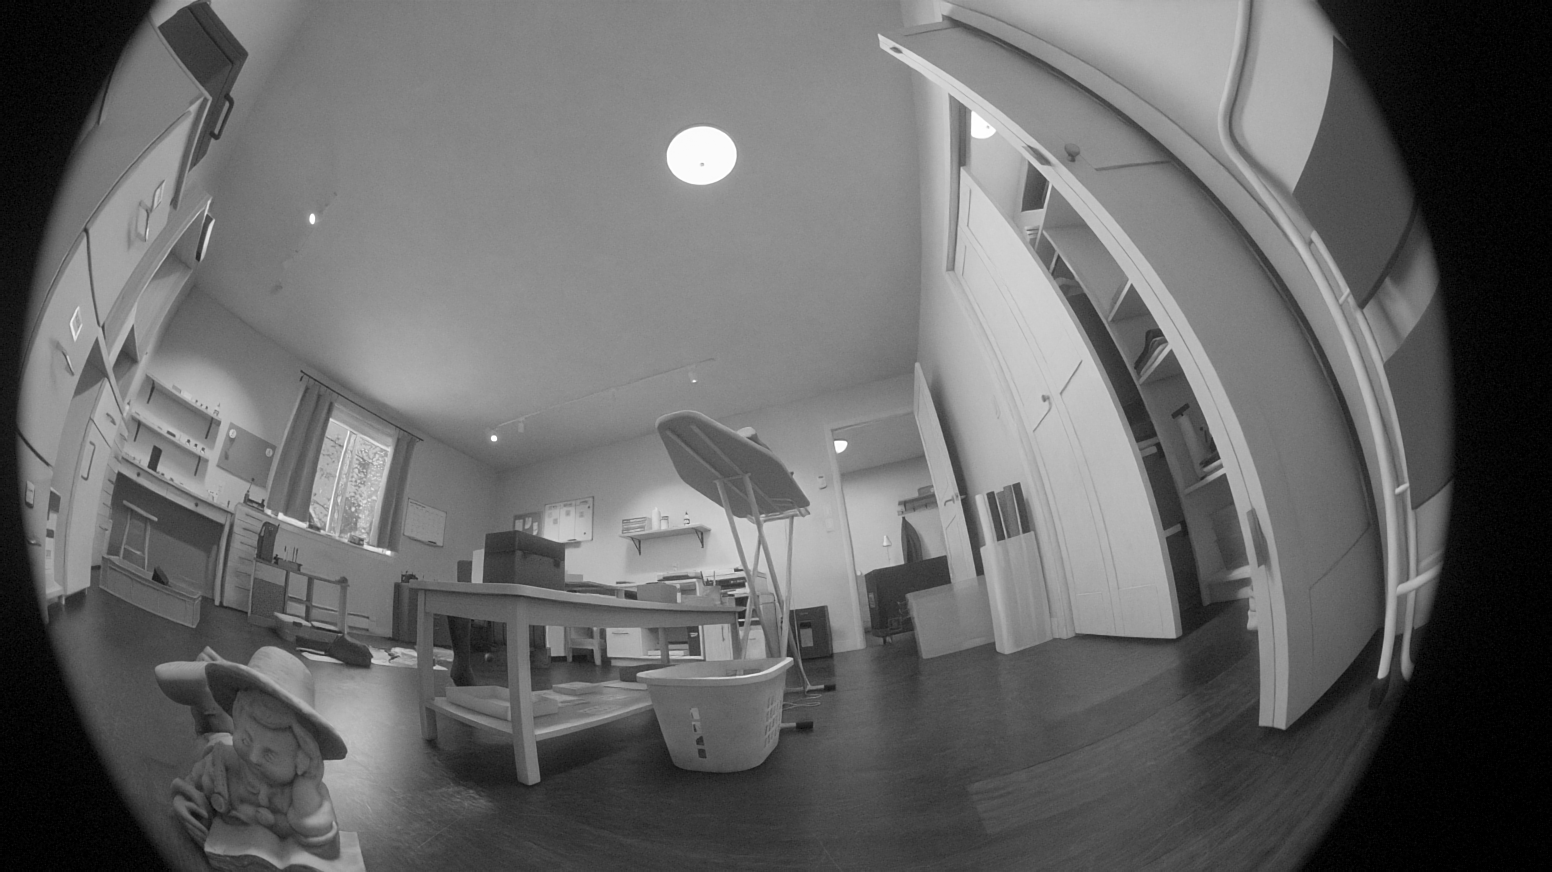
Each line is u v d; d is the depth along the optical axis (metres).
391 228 1.767
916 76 1.345
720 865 0.334
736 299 2.861
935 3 0.823
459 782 0.479
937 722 0.810
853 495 6.178
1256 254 0.249
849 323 3.176
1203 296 0.309
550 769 0.662
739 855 0.360
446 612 0.787
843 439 5.181
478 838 0.309
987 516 1.665
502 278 2.375
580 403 3.903
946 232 1.867
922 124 1.572
